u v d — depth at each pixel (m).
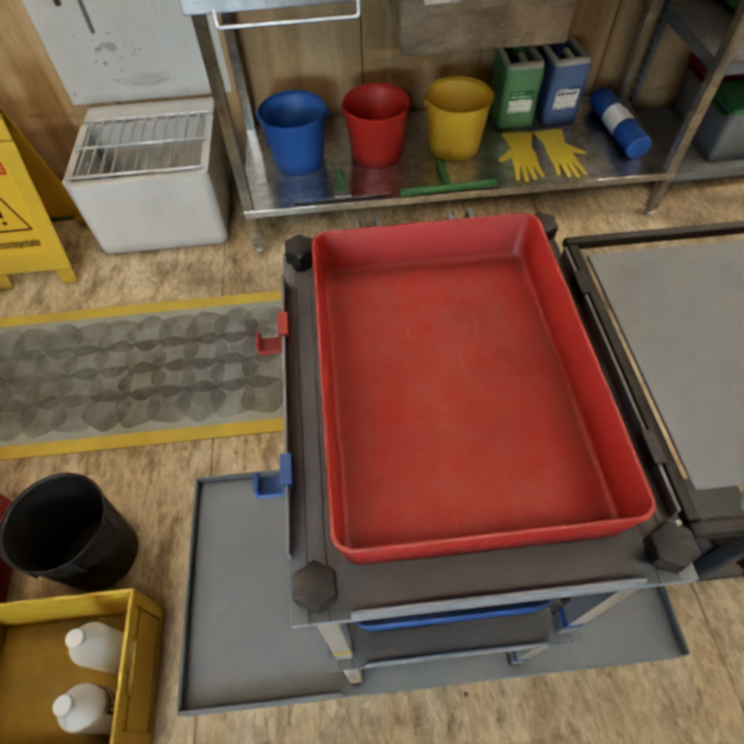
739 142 2.130
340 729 1.264
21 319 1.986
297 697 1.135
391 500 0.586
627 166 2.049
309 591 0.505
